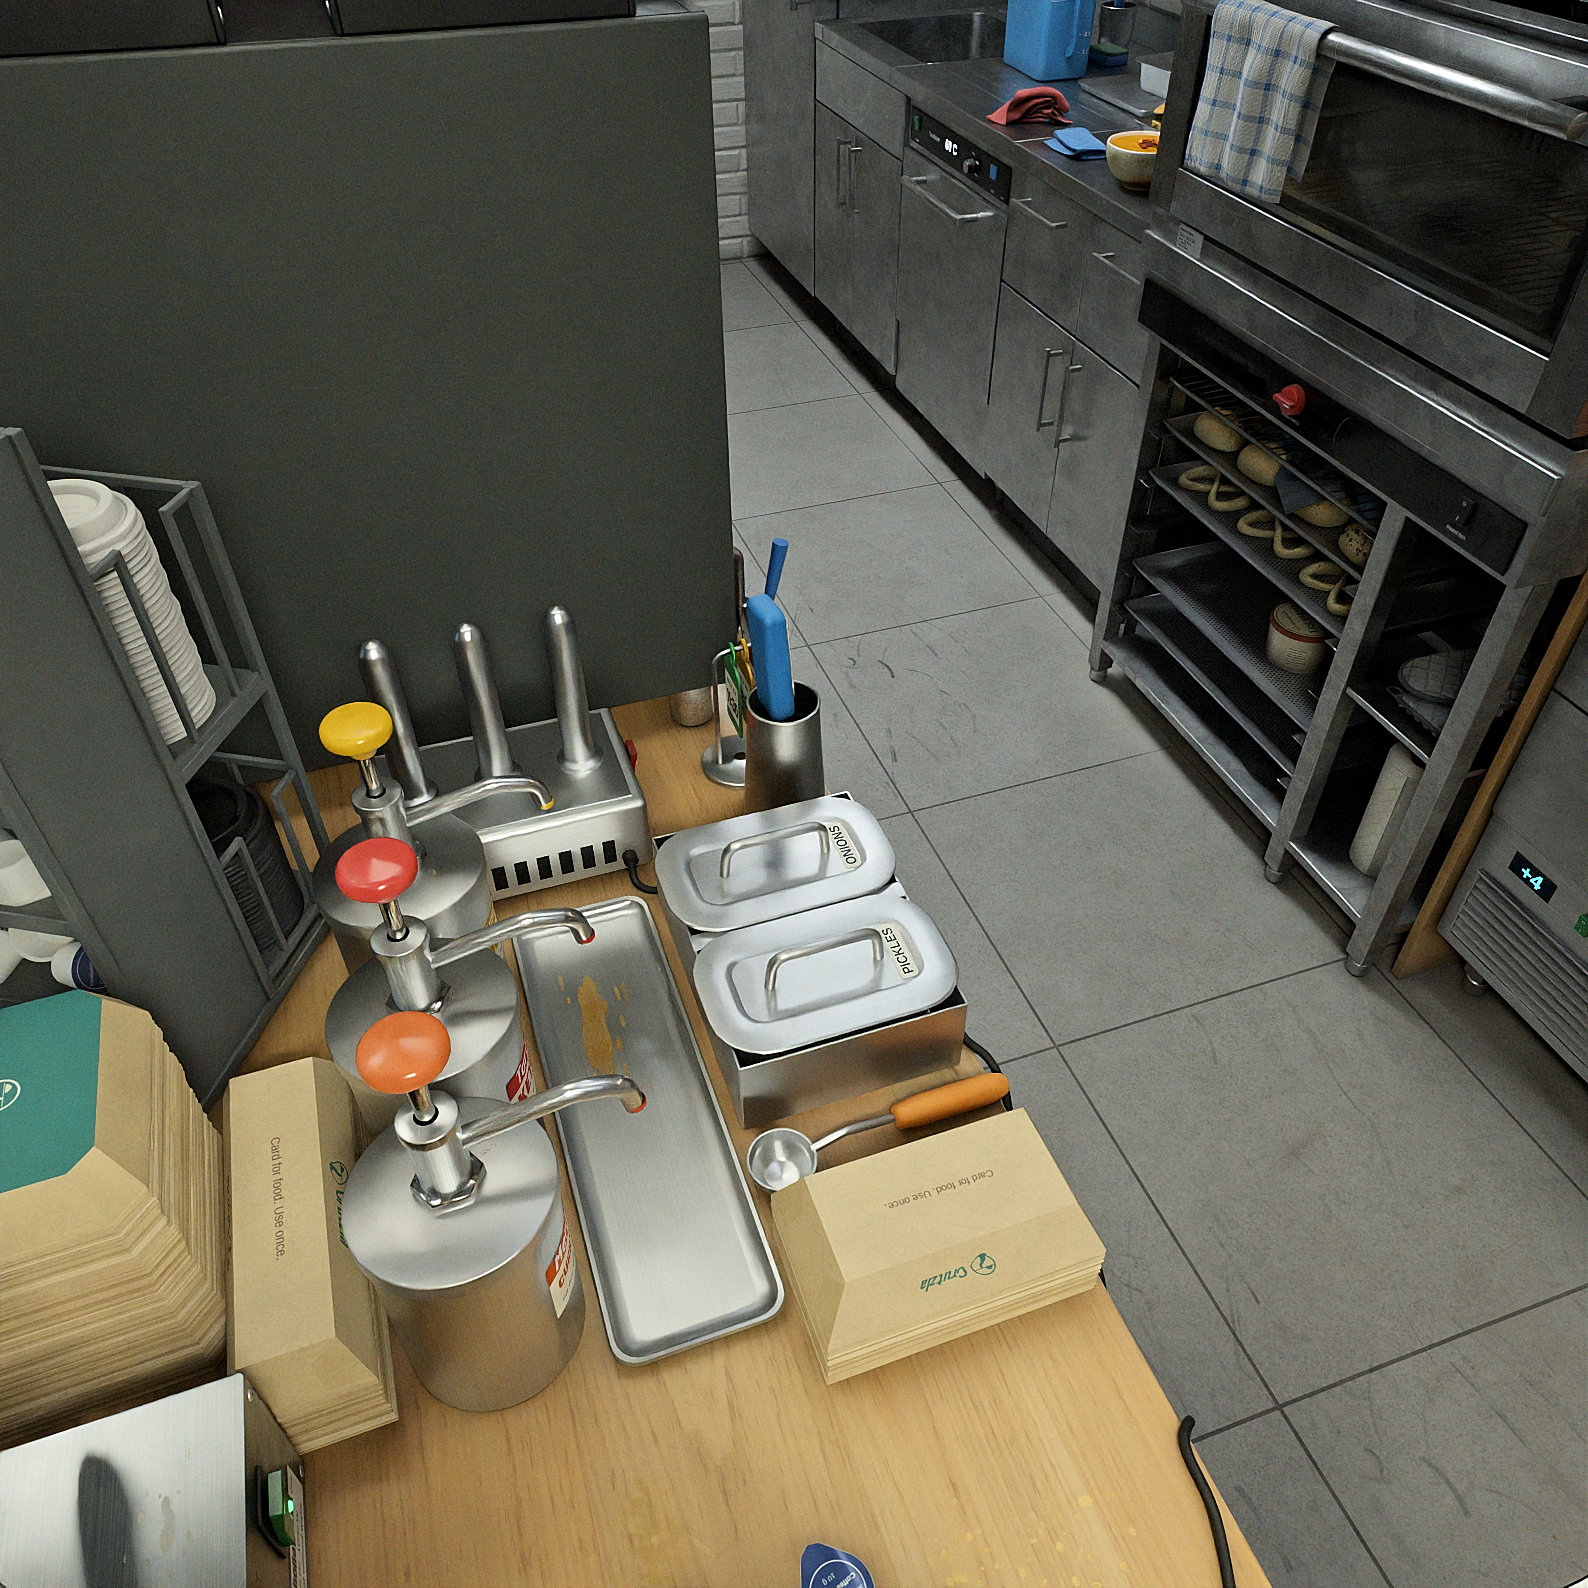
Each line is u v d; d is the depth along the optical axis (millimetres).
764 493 3426
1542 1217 1837
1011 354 2958
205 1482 577
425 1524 678
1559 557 1607
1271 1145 1923
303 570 937
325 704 1015
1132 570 2574
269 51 733
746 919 894
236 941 857
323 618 967
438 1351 669
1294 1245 1804
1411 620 2078
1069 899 2303
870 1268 696
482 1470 697
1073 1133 1939
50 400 809
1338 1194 1863
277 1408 667
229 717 813
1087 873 2352
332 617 969
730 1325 749
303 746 1033
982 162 2905
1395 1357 1687
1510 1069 2027
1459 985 2154
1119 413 2583
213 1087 851
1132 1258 1789
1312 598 2128
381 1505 685
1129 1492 688
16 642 637
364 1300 708
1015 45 3159
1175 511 2534
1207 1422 1625
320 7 805
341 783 1120
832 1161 837
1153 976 2168
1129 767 2576
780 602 3031
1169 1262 1784
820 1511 681
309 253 805
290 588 943
